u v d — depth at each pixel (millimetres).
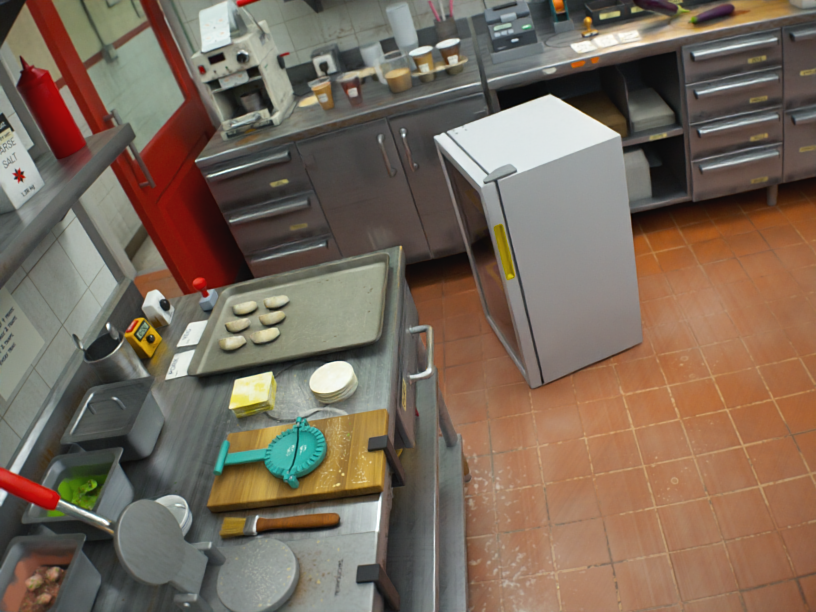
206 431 1254
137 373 1387
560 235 1993
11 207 1140
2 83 1368
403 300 1507
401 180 2693
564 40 2576
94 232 1634
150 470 1205
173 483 1160
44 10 2016
